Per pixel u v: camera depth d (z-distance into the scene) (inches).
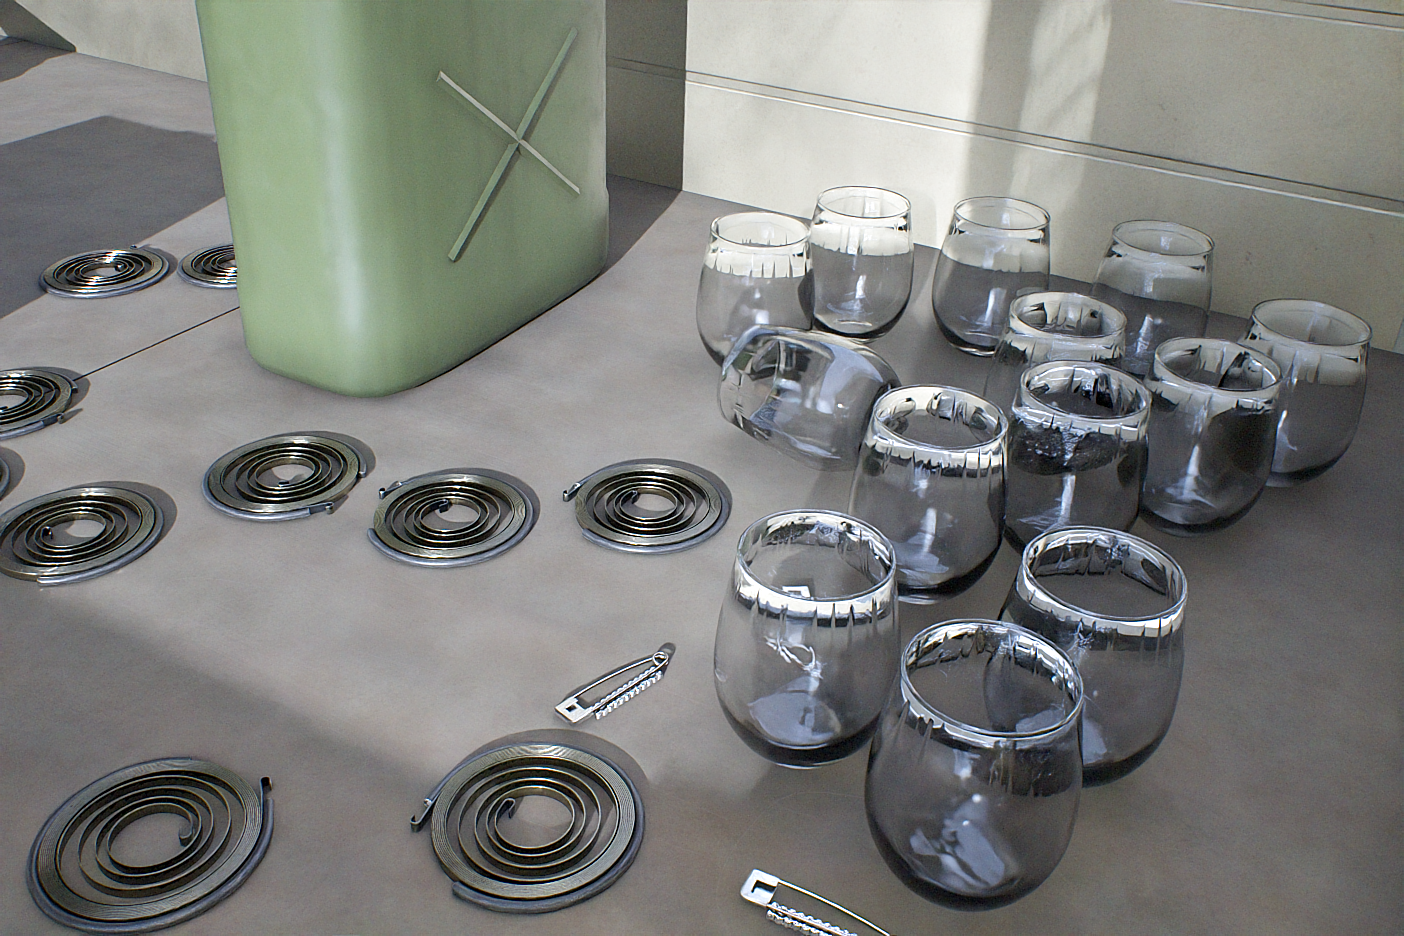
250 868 22.94
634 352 41.42
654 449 36.23
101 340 40.92
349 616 29.41
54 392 37.43
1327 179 42.10
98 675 27.42
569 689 27.53
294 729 26.22
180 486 33.82
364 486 34.11
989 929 22.54
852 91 49.07
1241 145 42.97
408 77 34.42
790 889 23.15
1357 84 40.50
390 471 34.79
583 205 43.82
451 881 23.05
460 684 27.55
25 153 56.08
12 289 44.00
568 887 22.72
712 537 32.60
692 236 50.24
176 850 23.45
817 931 22.24
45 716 26.31
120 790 24.44
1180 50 42.66
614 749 26.03
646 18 52.18
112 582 30.20
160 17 66.35
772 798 25.02
